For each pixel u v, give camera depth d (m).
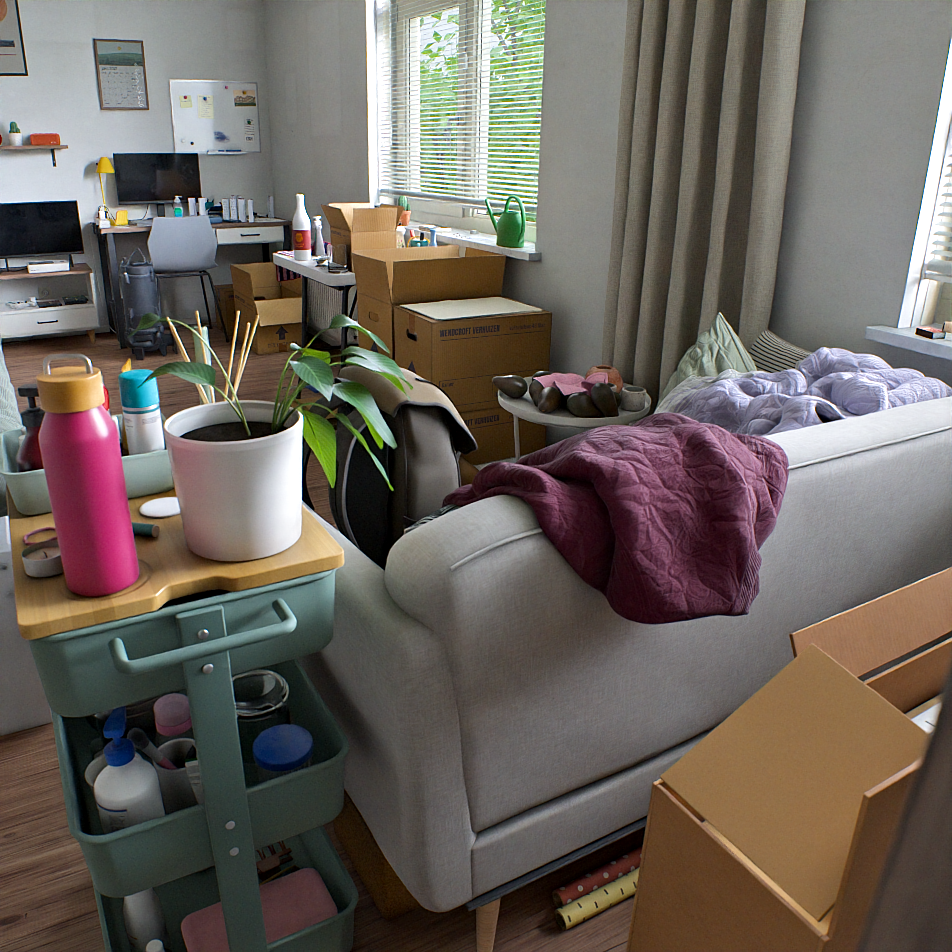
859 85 1.830
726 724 0.756
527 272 3.156
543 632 1.032
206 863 0.961
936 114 1.688
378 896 1.333
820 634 0.875
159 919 1.113
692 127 2.107
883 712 0.698
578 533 0.996
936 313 1.938
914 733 0.672
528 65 3.017
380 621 0.975
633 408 2.313
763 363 2.013
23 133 4.841
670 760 1.298
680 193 2.190
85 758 1.132
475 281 3.088
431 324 2.680
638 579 0.985
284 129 5.308
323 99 4.640
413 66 3.779
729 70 1.981
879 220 1.854
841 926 0.588
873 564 1.404
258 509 0.857
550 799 1.189
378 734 1.057
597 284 2.799
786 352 1.961
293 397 0.878
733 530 1.030
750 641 1.290
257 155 5.591
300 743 1.044
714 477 1.047
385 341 3.052
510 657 1.018
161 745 1.040
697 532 1.029
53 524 0.950
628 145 2.395
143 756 1.140
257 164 5.612
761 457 1.173
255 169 5.617
